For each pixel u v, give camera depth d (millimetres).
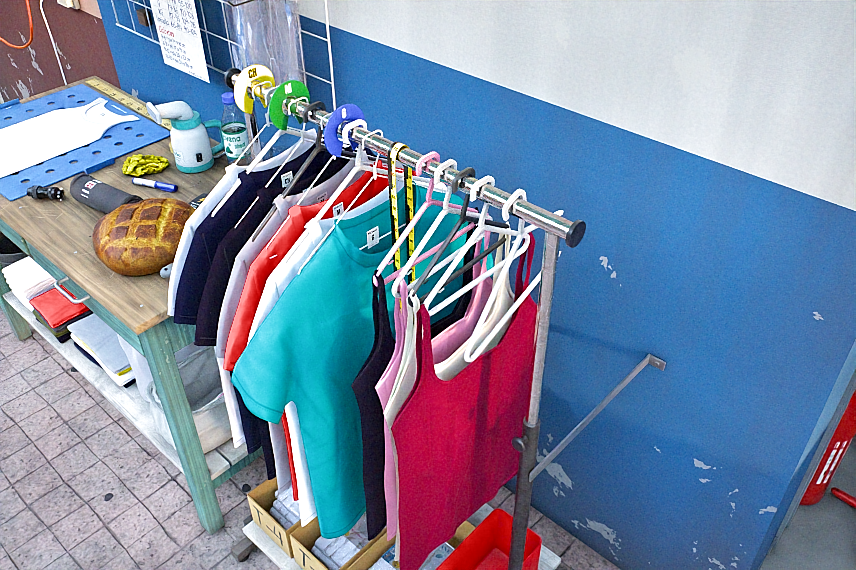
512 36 1370
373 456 1339
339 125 1193
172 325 1611
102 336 2206
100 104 2278
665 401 1534
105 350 2159
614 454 1721
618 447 1700
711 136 1195
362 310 1303
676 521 1683
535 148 1456
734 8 1079
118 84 2616
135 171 1960
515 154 1499
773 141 1131
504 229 1135
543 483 1972
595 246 1468
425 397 1182
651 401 1561
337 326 1272
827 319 1205
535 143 1451
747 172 1182
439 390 1193
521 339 1344
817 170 1106
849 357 1244
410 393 1154
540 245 1570
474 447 1393
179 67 2096
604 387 1639
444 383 1186
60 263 1670
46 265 1853
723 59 1124
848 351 1206
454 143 1604
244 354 1221
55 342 2298
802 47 1041
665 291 1402
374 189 1362
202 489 1895
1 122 2196
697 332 1396
